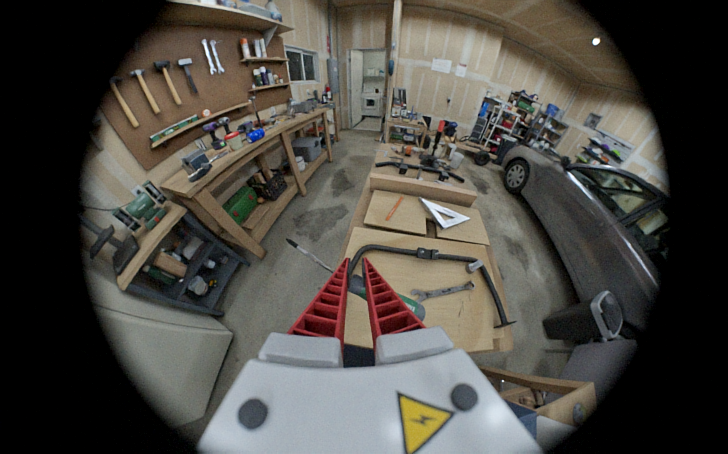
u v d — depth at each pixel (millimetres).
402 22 1645
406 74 2475
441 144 914
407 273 403
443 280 387
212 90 651
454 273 401
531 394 222
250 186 1246
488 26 1276
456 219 545
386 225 521
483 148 2894
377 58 3706
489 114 2748
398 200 607
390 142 1802
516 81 2057
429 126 3282
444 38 1726
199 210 795
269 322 802
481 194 1976
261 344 684
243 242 907
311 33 1377
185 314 446
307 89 1896
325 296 74
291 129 1258
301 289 1010
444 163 912
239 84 858
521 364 563
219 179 672
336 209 1614
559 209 1075
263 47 831
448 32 1613
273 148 1644
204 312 647
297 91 1707
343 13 1583
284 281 1035
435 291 361
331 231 1410
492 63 1795
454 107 2781
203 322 516
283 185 1437
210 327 520
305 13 1057
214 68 561
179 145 564
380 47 2107
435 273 403
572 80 1316
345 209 1620
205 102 641
